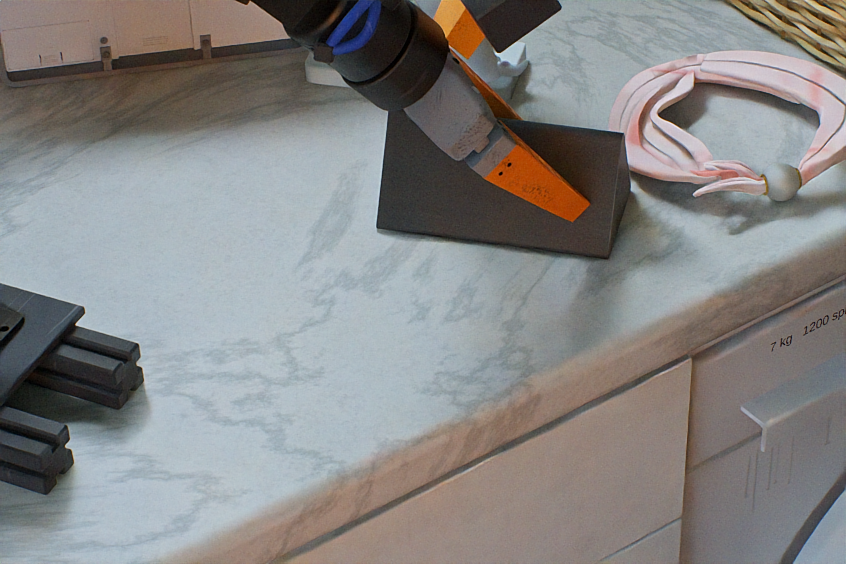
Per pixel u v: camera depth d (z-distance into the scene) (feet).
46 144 4.853
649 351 4.318
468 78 4.238
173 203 4.663
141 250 4.535
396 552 4.305
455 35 4.186
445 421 4.093
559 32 5.168
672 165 4.632
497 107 4.523
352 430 4.077
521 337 4.278
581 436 4.470
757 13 5.146
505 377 4.185
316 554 4.163
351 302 4.379
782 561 5.338
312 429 4.082
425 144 4.511
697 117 4.869
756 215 4.574
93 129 4.895
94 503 3.940
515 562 4.559
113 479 3.989
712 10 5.228
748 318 4.460
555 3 4.140
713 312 4.378
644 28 5.172
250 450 4.041
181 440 4.067
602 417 4.479
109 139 4.862
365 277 4.443
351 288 4.415
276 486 3.962
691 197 4.631
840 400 4.877
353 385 4.178
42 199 4.688
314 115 4.916
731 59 4.958
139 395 4.172
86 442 4.070
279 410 4.127
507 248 4.507
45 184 4.731
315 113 4.922
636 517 4.738
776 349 4.780
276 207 4.642
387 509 4.228
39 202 4.679
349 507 4.018
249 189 4.697
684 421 4.660
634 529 4.758
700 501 4.935
